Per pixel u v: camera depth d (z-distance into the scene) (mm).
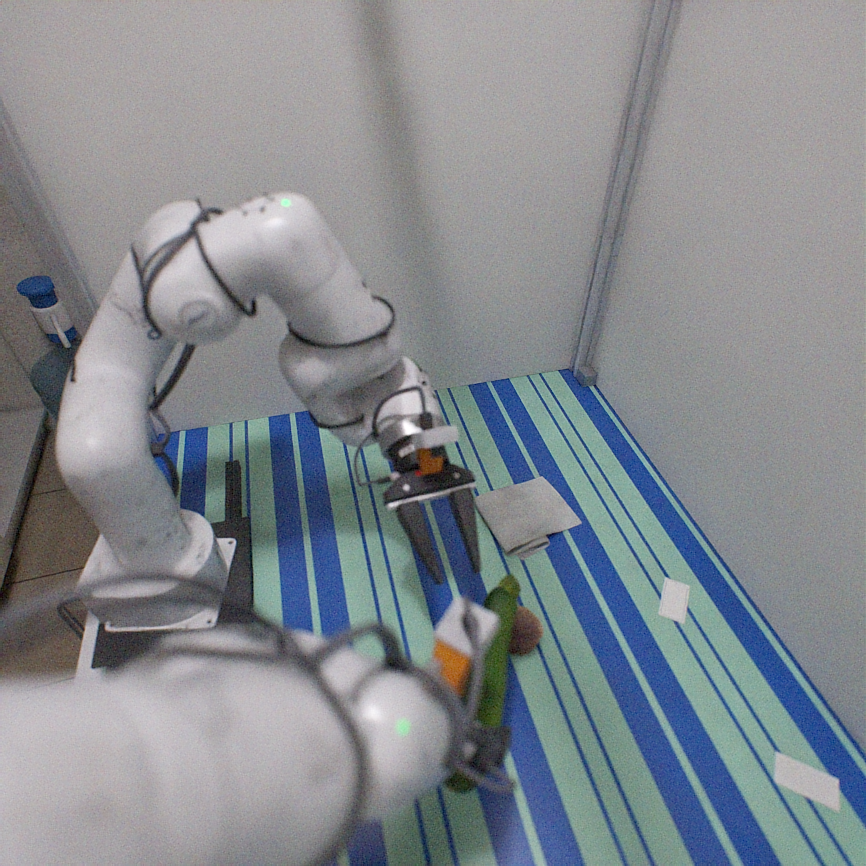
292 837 207
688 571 789
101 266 764
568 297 997
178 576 241
